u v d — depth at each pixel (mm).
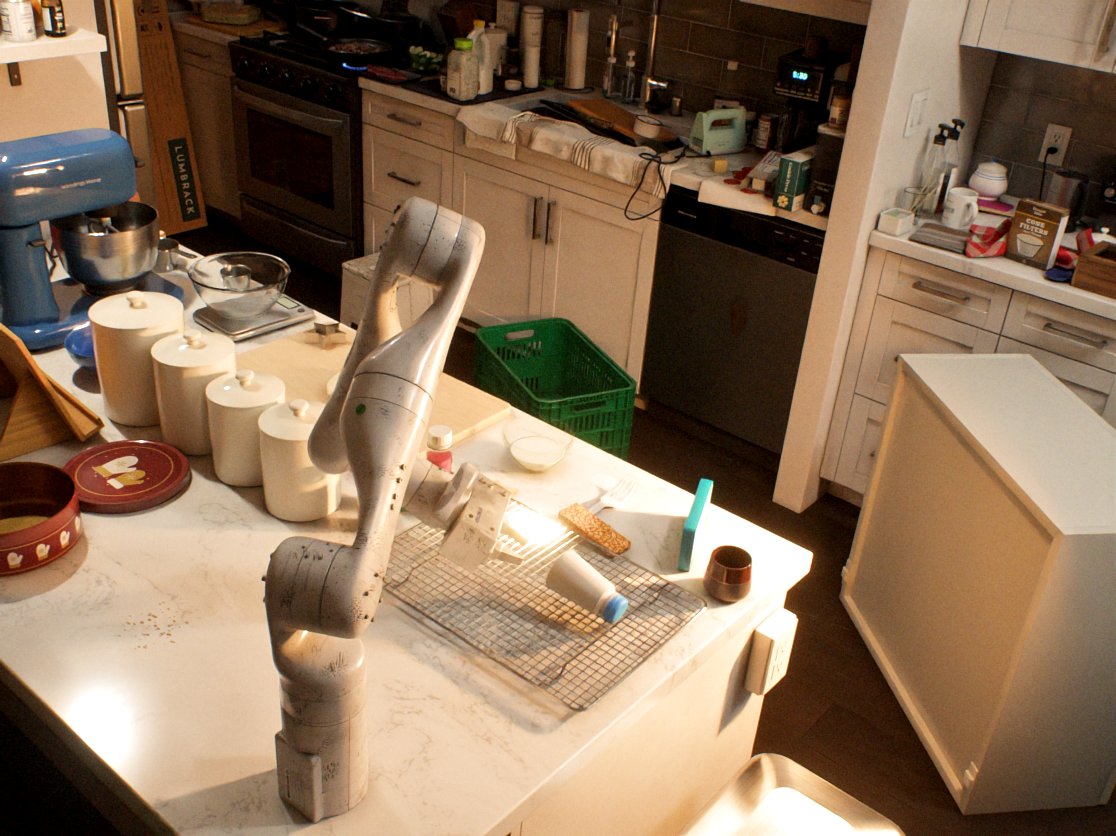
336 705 1152
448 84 3974
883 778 2548
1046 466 2313
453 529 1428
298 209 4670
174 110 4979
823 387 3264
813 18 3647
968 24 3024
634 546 1709
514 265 4046
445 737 1343
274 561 1094
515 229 3981
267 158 4882
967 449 2468
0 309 2125
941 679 2593
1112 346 2776
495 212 4018
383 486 1134
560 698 1413
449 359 4237
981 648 2420
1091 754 2429
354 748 1200
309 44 4594
